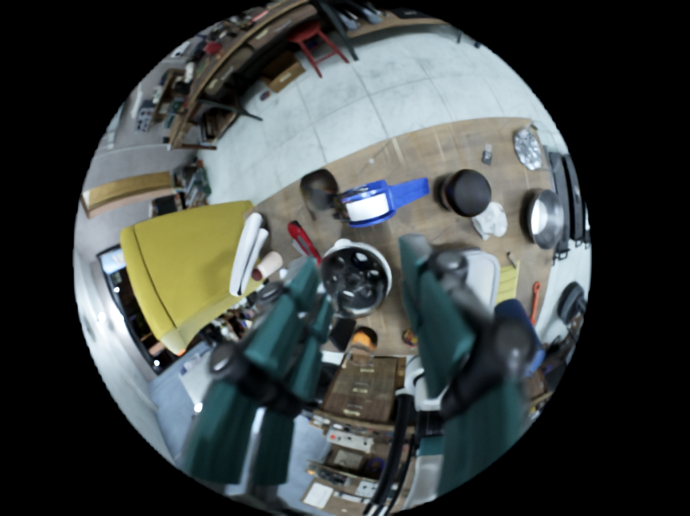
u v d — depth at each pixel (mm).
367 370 1447
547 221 158
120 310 2636
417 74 602
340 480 542
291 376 55
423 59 509
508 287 260
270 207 458
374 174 319
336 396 1250
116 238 1796
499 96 376
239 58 402
